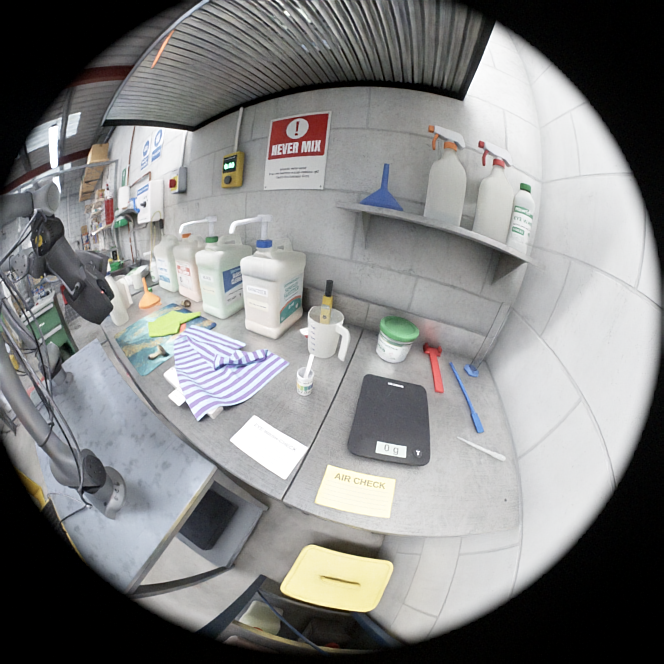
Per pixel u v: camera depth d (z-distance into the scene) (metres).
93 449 0.154
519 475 0.176
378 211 0.381
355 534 0.571
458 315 0.555
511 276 0.423
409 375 0.496
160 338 0.504
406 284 0.588
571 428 0.102
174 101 0.281
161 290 0.819
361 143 0.438
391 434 0.322
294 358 0.524
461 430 0.329
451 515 0.164
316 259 0.670
